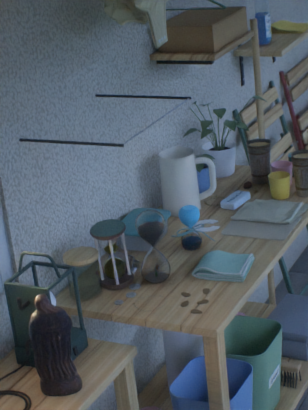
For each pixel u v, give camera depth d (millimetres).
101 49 2598
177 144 3077
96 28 2565
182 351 2848
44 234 2416
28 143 2320
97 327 2699
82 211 2576
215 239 2678
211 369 2276
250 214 2796
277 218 2744
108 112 2660
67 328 2040
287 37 3546
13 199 2282
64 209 2493
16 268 2317
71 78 2472
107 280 2477
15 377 2181
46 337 2042
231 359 2599
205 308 2305
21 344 2209
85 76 2534
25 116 2299
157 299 2379
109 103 2661
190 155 2814
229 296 2348
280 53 3356
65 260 2389
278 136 3947
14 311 2178
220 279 2430
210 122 3038
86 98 2548
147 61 2846
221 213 2850
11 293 2160
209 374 2285
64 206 2492
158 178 2973
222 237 2691
